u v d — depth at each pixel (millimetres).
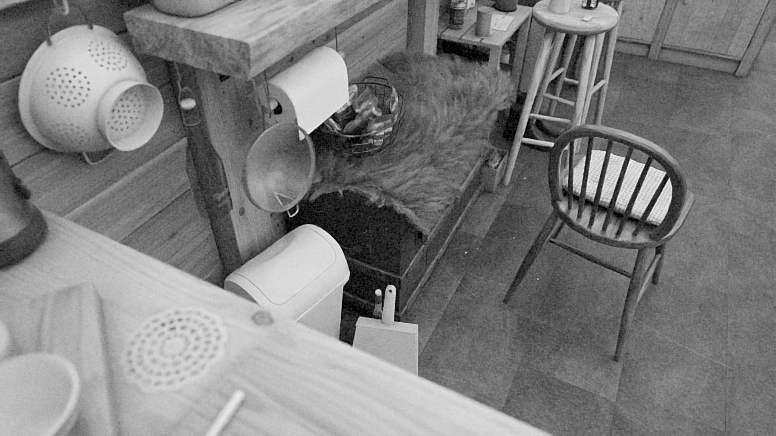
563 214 1609
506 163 2587
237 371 593
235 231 1405
